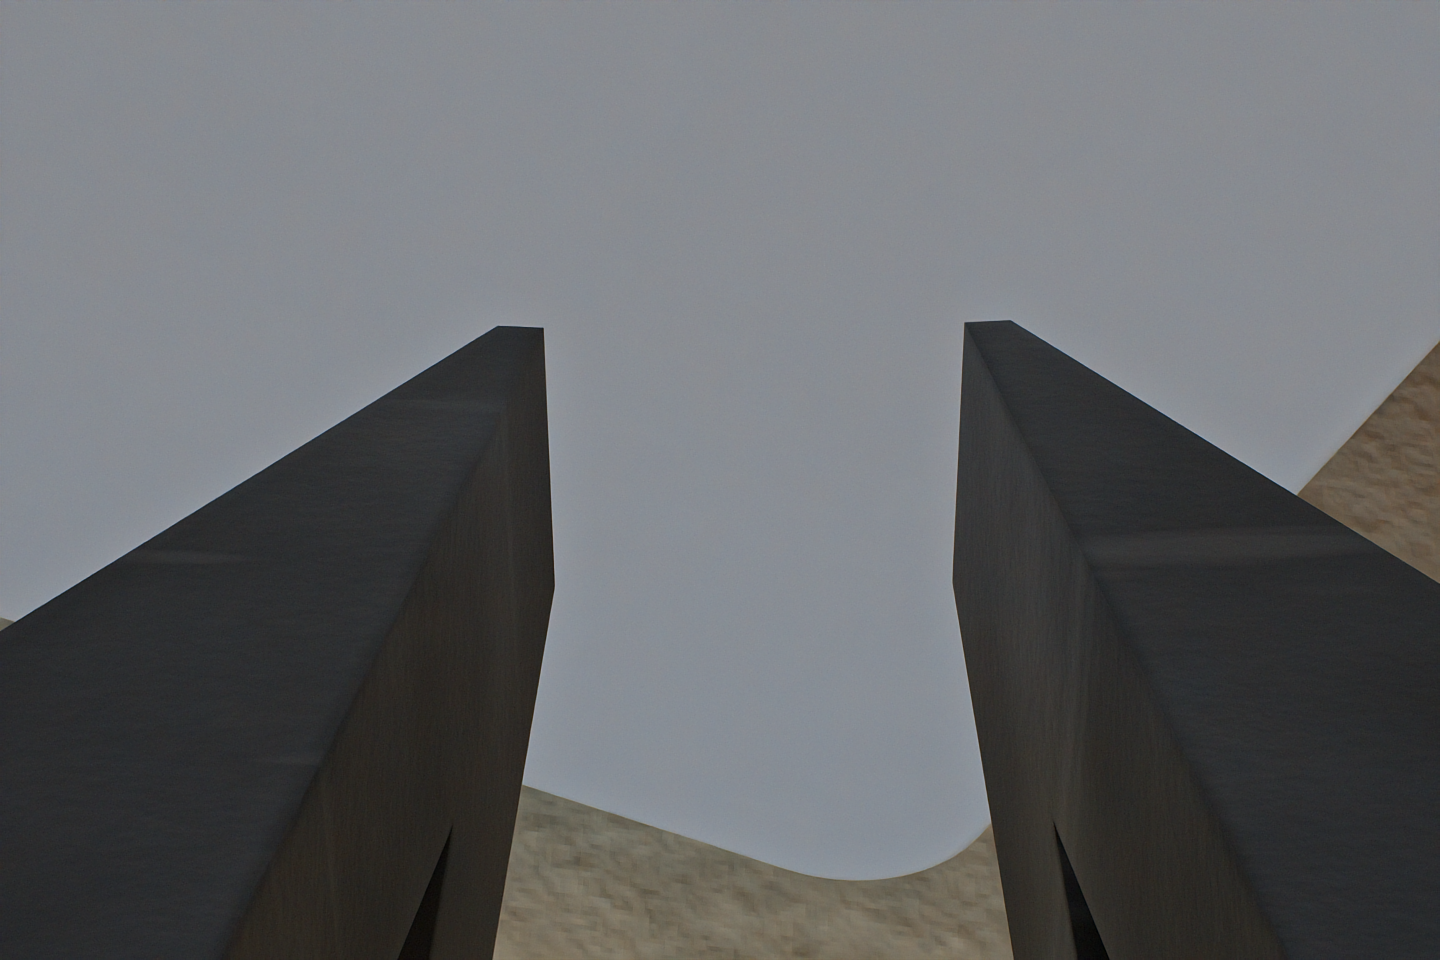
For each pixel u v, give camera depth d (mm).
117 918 68
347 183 214
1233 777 73
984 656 102
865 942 331
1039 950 95
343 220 216
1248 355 220
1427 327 217
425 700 87
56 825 71
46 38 206
